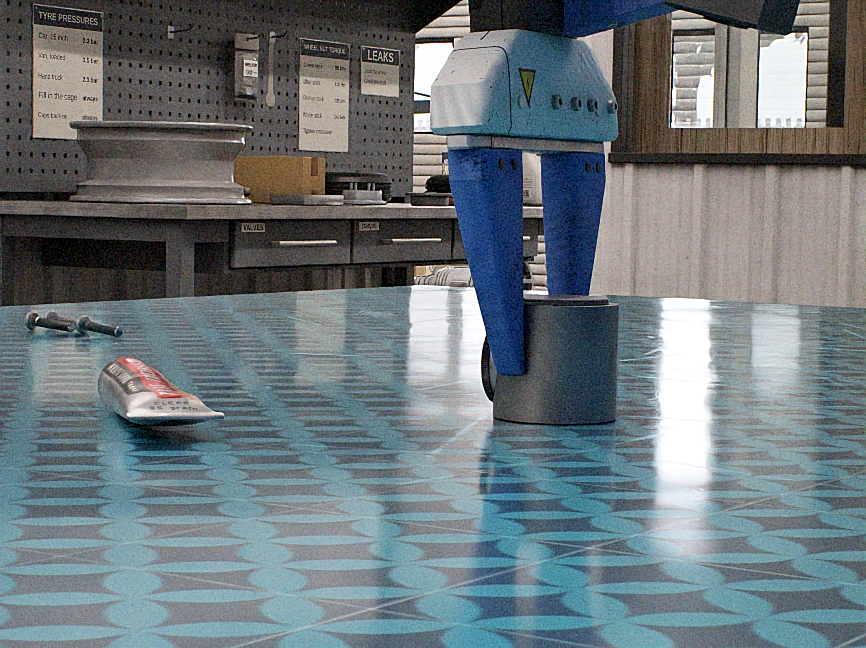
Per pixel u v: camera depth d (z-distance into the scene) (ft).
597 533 1.775
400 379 3.182
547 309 2.587
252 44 16.867
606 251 22.554
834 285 21.114
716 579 1.572
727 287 21.787
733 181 21.688
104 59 15.468
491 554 1.663
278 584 1.521
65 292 15.492
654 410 2.794
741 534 1.784
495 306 2.547
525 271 38.563
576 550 1.689
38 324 4.082
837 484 2.106
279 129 17.455
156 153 14.016
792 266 21.338
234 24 16.834
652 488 2.053
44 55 14.890
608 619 1.417
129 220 13.835
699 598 1.497
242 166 16.244
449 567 1.602
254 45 16.891
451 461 2.229
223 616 1.404
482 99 2.445
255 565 1.595
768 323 4.755
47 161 14.986
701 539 1.754
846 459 2.308
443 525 1.802
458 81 2.460
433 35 45.417
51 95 14.977
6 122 14.596
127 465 2.150
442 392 2.989
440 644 1.330
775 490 2.055
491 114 2.457
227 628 1.366
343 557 1.637
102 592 1.479
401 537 1.736
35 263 15.190
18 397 2.811
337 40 18.137
